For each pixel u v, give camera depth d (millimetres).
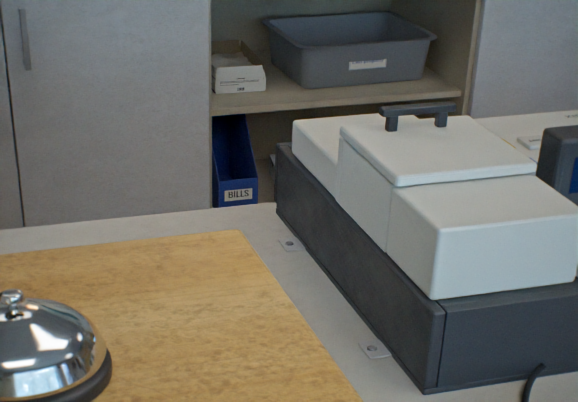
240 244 712
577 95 2754
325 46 2604
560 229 977
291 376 576
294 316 631
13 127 2412
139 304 640
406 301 1013
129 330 614
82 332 547
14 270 674
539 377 1041
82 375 539
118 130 2449
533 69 2676
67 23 2289
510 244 970
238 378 573
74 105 2388
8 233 1291
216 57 2786
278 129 3107
